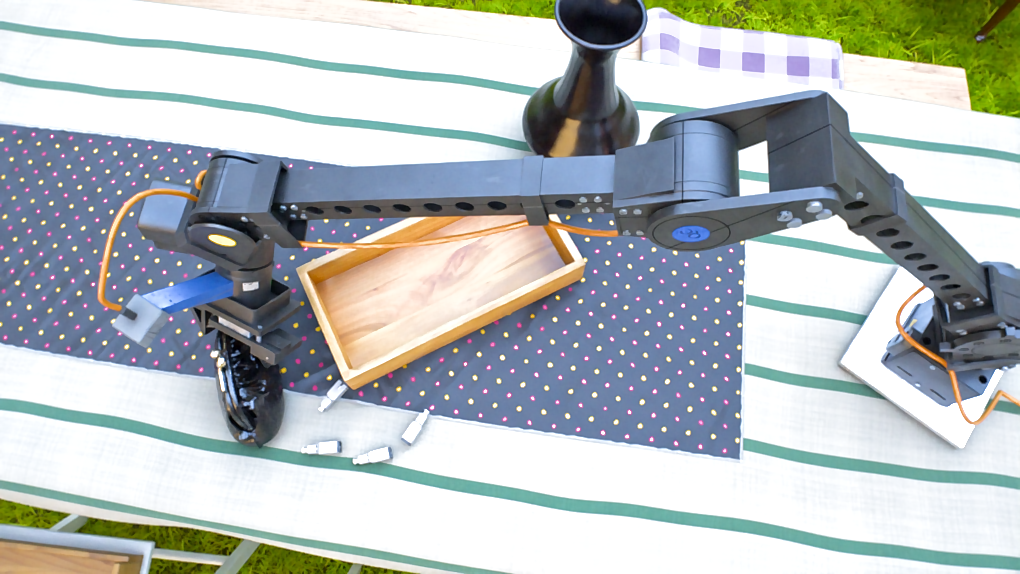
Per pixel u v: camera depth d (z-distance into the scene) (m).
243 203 0.543
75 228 0.839
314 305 0.748
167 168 0.871
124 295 0.807
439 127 0.896
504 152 0.883
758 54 1.304
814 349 0.789
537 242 0.823
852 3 1.934
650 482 0.734
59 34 0.951
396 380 0.772
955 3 1.932
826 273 0.824
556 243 0.809
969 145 0.891
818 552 0.708
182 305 0.611
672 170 0.449
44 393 0.764
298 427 0.753
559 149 0.788
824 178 0.405
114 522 1.419
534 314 0.802
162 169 0.870
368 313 0.789
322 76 0.925
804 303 0.810
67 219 0.844
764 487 0.732
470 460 0.741
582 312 0.803
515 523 0.716
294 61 0.933
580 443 0.749
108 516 0.734
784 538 0.713
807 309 0.807
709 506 0.725
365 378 0.745
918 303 0.790
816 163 0.412
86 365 0.776
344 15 1.345
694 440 0.750
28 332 0.790
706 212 0.435
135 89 0.917
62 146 0.883
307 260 0.825
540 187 0.492
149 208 0.608
